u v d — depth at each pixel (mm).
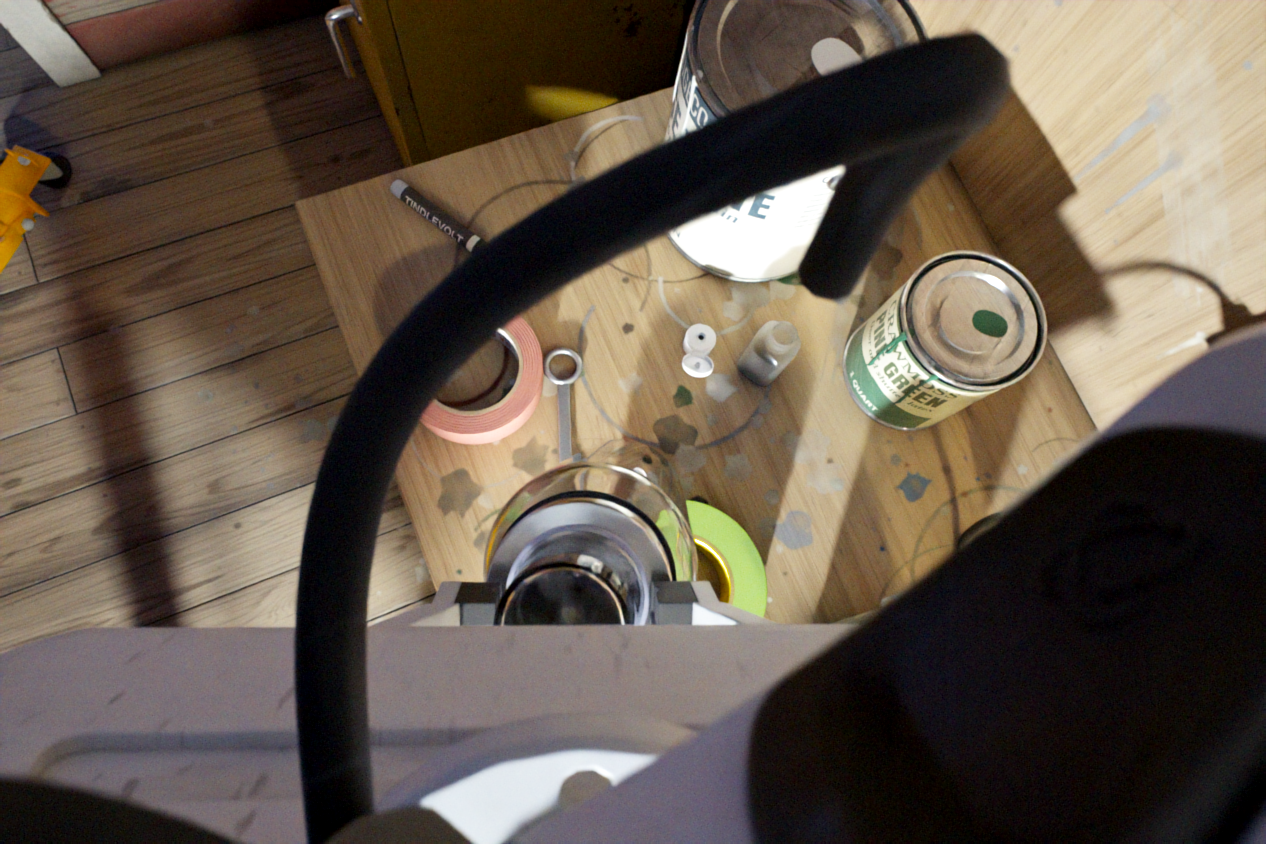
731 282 693
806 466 661
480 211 687
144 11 1573
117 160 1617
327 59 1714
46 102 1633
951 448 676
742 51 528
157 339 1540
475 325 52
